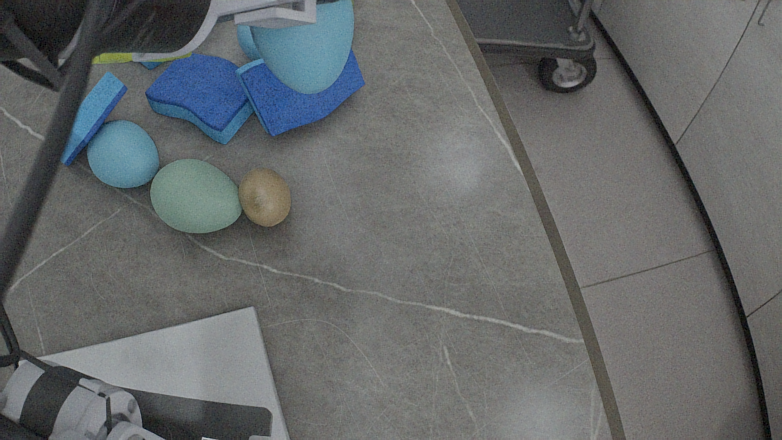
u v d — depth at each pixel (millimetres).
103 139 423
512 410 389
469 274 440
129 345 390
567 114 1700
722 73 1214
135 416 259
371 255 445
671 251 1478
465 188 477
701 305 1397
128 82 529
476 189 477
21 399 206
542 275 441
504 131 509
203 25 209
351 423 382
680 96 1449
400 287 433
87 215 454
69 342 398
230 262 438
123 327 408
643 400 1269
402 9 586
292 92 467
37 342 395
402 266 441
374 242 451
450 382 398
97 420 216
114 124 432
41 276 423
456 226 460
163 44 205
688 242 1494
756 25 993
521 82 1756
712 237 1498
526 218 466
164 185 405
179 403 363
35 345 393
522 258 448
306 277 434
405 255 446
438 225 460
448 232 457
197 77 496
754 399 1246
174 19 195
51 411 205
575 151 1631
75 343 398
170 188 403
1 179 470
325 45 280
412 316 422
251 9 207
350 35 292
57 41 157
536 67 1794
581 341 415
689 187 1584
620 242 1487
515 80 1759
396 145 496
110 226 449
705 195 1422
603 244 1482
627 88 1778
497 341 414
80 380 227
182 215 406
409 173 483
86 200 461
